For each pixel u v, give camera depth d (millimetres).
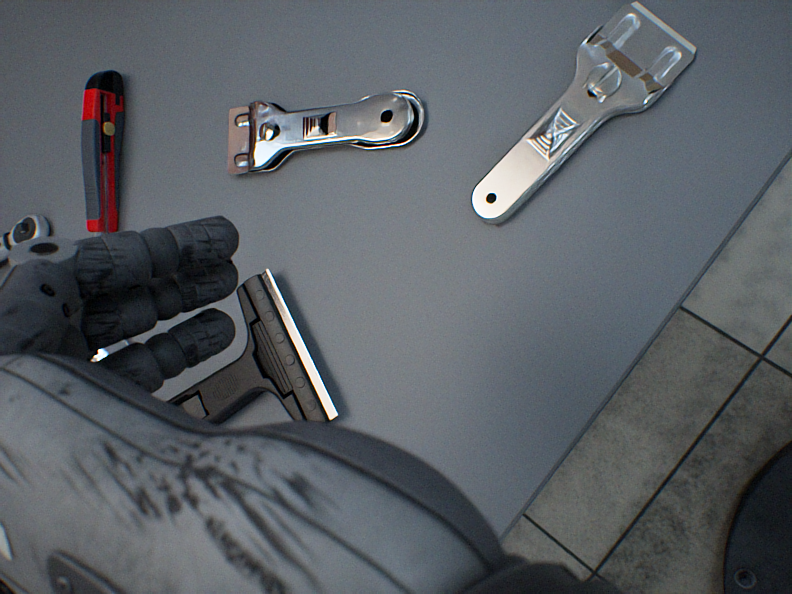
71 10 500
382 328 371
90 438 104
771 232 899
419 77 369
